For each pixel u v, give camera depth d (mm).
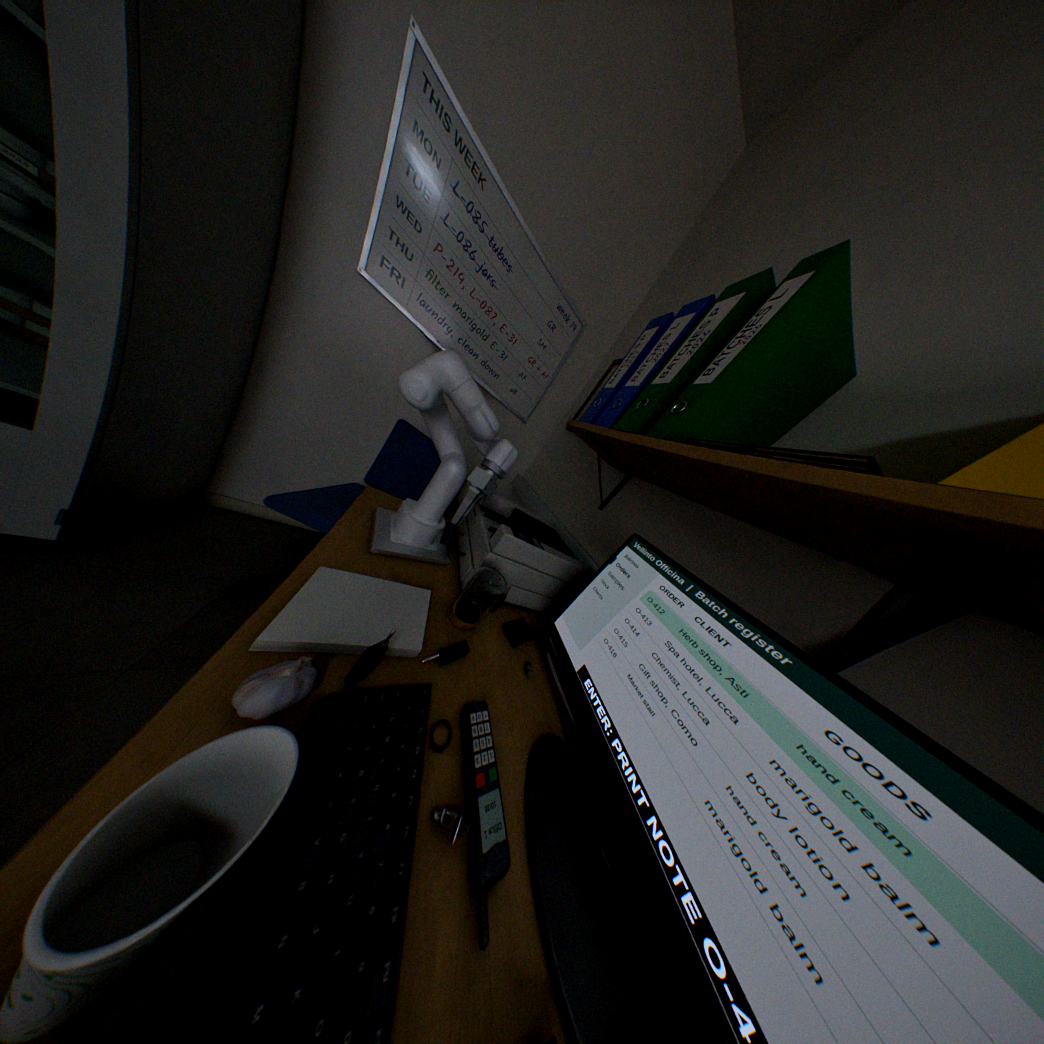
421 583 594
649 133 1144
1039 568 261
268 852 254
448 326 1182
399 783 311
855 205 763
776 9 1054
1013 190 571
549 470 1401
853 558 438
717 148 1235
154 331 772
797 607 481
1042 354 456
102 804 248
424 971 270
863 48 1003
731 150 1254
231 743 224
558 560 698
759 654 318
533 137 1047
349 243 1021
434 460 1299
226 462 1231
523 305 1230
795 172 973
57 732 704
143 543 1047
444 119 970
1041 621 337
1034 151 581
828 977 249
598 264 1263
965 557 283
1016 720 356
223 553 1139
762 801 287
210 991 216
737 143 1252
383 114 942
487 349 1264
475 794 348
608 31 1020
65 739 701
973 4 803
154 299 742
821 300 456
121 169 632
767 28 1082
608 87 1063
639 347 708
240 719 304
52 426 769
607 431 643
